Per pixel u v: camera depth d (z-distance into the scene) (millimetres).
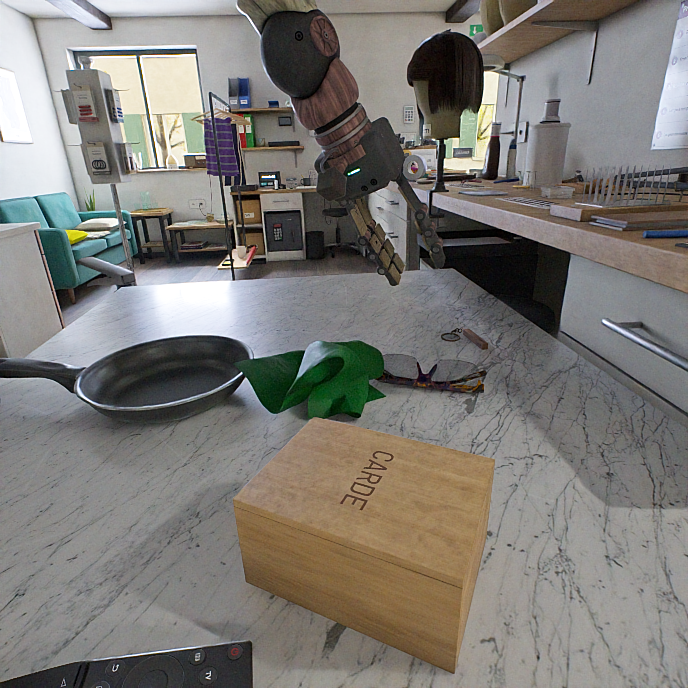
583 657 251
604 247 613
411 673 246
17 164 4028
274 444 451
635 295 629
